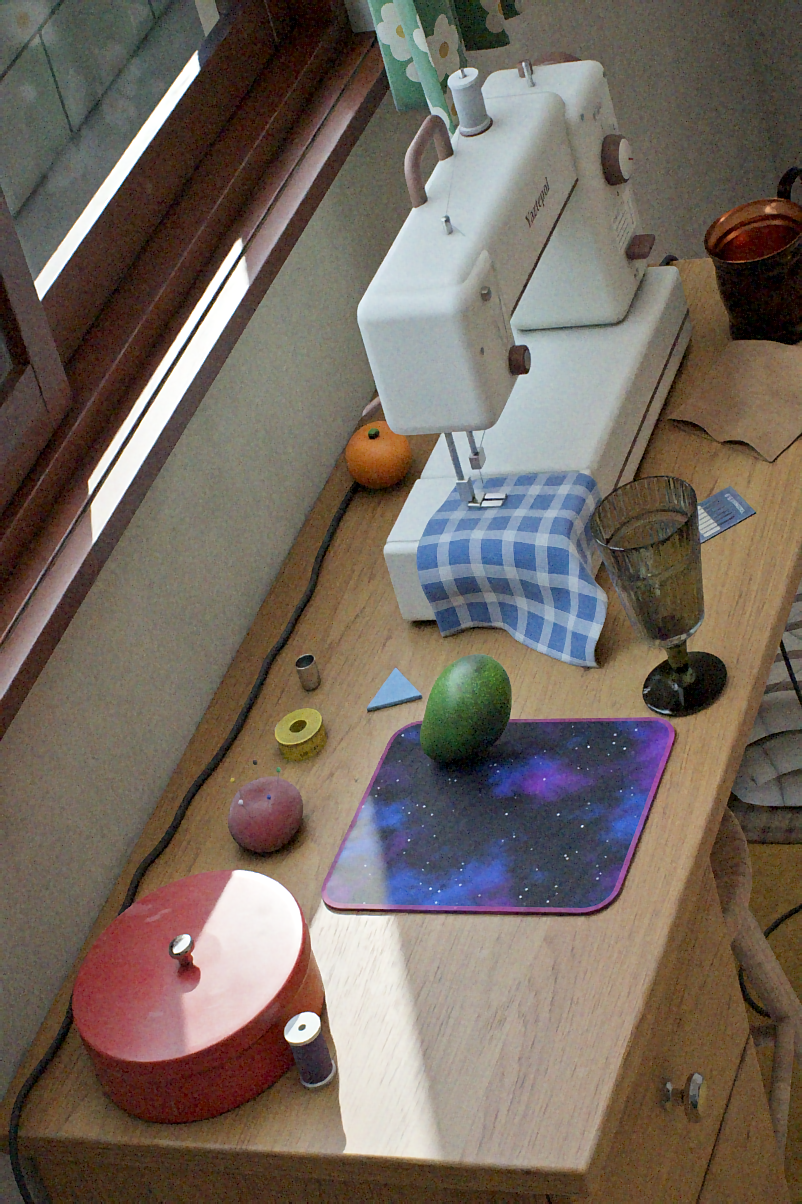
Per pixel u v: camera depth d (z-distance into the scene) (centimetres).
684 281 278.8
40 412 235.0
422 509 248.4
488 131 248.4
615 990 207.6
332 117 273.7
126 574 238.9
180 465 247.4
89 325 248.9
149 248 257.7
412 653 246.5
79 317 247.4
